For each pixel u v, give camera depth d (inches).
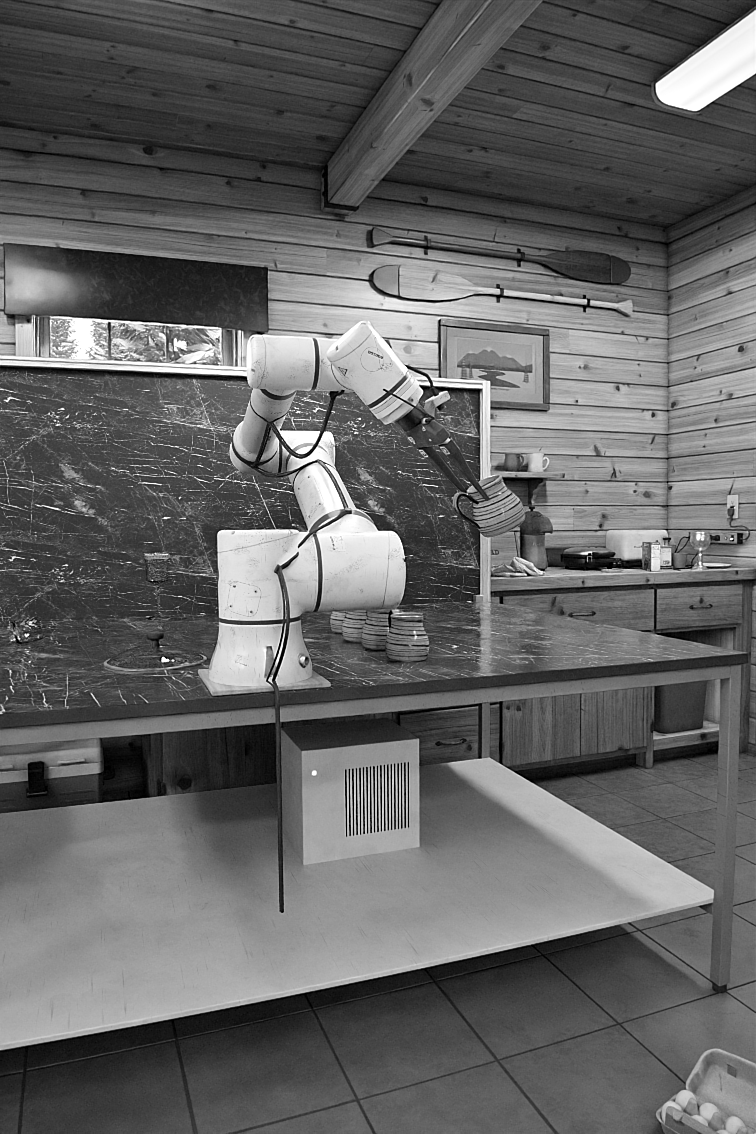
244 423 70.46
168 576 102.27
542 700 129.43
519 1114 57.03
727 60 96.93
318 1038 66.26
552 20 93.81
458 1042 65.56
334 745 82.15
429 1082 60.69
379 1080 60.98
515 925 68.02
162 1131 55.47
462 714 124.19
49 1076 61.10
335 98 112.05
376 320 141.63
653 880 76.11
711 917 85.80
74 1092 59.35
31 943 65.07
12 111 113.21
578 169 135.64
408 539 113.29
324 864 80.93
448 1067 62.42
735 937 81.40
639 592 135.50
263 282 130.55
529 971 76.16
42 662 68.15
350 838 82.36
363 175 122.30
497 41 87.08
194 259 129.62
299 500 71.51
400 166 134.52
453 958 63.20
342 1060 63.41
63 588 98.01
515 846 84.95
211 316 127.67
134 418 99.86
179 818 93.83
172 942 65.52
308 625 91.93
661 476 166.31
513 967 76.93
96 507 98.86
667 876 76.90
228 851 84.25
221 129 120.65
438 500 114.56
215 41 97.65
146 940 65.81
